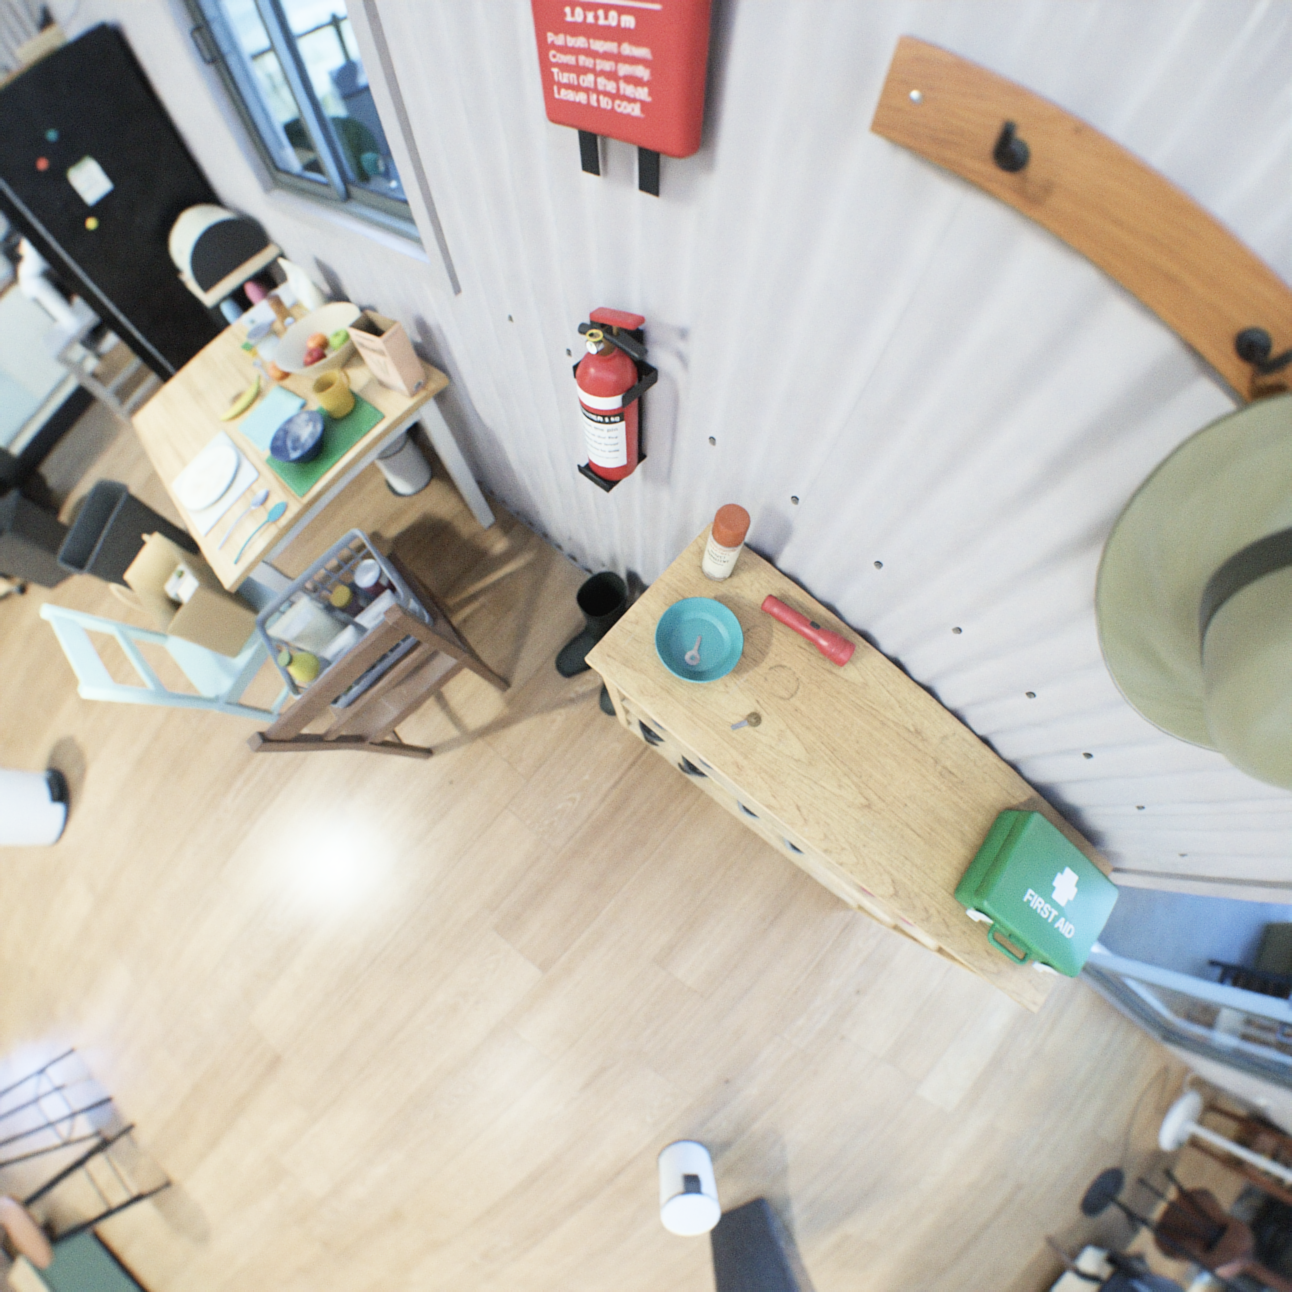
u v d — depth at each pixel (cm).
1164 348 21.5
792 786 73.5
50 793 128.4
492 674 142.9
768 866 151.6
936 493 49.6
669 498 94.4
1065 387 30.4
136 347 119.9
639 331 57.9
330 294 123.0
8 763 134.8
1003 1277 98.0
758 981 140.9
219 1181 97.3
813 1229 111.7
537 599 172.3
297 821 145.7
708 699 76.6
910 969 142.6
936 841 71.8
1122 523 28.6
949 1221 110.5
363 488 182.2
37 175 51.4
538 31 24.6
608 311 51.5
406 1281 94.5
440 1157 115.3
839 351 43.0
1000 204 22.5
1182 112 10.8
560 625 170.2
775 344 48.0
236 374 108.8
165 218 97.6
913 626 69.8
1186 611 28.2
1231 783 40.3
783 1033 135.8
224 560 92.6
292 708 74.5
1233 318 15.9
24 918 115.6
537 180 46.2
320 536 175.5
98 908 124.9
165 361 134.4
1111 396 27.0
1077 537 38.4
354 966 133.7
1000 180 20.2
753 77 24.6
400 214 76.0
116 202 79.2
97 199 73.1
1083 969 138.4
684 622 78.5
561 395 86.5
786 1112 127.2
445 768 154.9
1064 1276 88.2
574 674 163.3
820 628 77.2
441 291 82.8
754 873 150.9
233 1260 83.6
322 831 145.7
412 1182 110.7
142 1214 81.2
